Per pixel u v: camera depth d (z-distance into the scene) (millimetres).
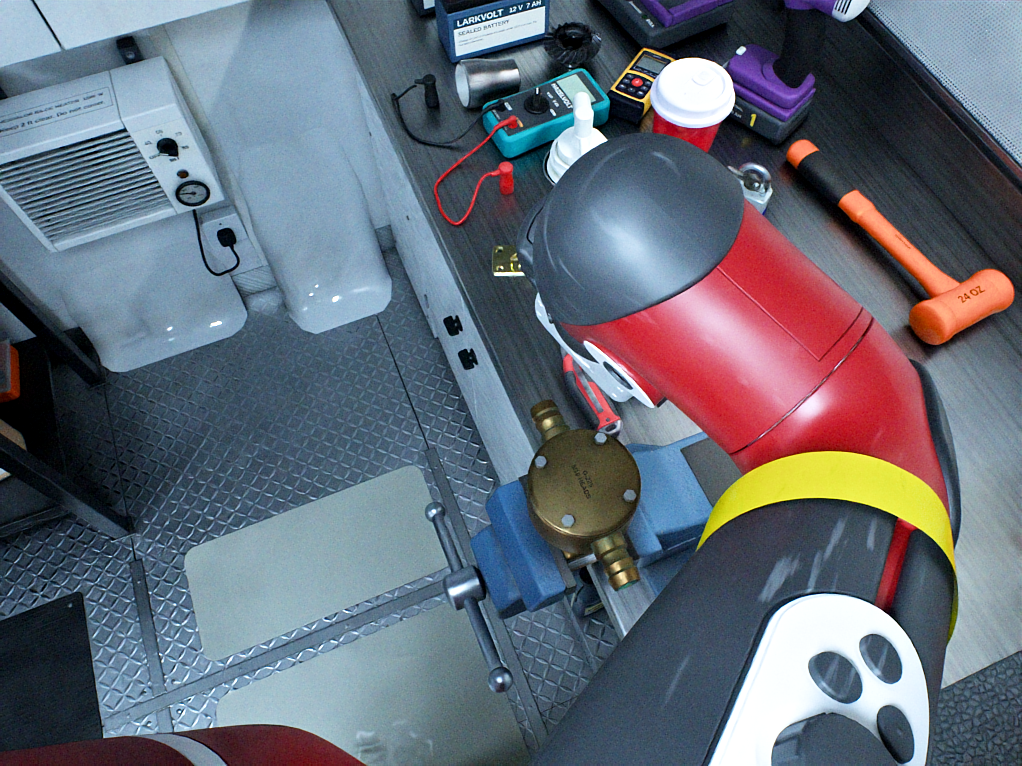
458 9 1032
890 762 166
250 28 1417
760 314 301
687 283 300
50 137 1273
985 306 844
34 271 1687
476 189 963
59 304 1794
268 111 1579
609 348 349
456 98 1070
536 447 826
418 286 1872
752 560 221
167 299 1887
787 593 205
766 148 1015
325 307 1972
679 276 300
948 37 892
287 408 1860
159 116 1310
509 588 661
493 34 1085
